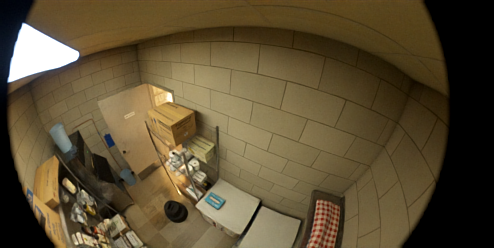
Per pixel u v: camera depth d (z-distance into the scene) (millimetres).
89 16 137
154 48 1372
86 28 196
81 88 1015
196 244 1187
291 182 964
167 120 945
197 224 1542
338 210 518
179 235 1282
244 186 1391
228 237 1364
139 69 1896
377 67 336
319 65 562
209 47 922
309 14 271
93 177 866
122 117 1585
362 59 388
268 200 1258
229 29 774
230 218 1090
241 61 827
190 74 1154
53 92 532
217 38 852
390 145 319
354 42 339
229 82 947
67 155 587
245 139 1076
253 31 696
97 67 1192
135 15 300
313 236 398
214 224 1342
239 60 832
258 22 557
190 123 1099
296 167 881
